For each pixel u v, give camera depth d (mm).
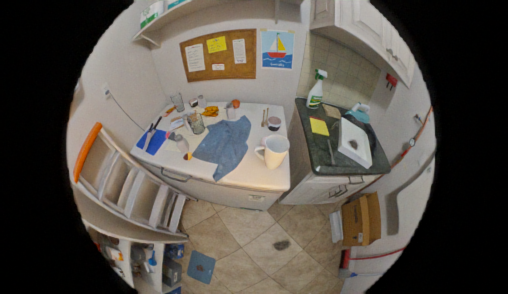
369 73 407
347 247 618
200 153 512
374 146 418
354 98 622
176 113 757
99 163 236
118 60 208
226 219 1010
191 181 555
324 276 440
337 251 631
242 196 601
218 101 903
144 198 666
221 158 490
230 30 445
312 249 735
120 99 379
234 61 623
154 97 738
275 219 1009
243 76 702
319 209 1029
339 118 611
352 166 385
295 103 771
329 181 533
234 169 461
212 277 544
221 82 764
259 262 705
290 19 349
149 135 589
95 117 178
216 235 888
